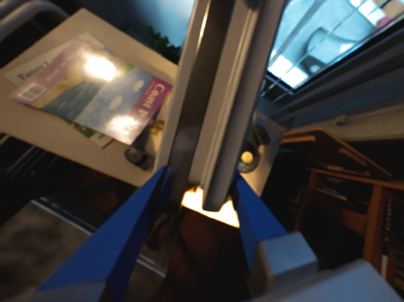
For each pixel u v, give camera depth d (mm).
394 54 314
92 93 352
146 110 384
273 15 71
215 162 81
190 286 1083
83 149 333
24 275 249
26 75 319
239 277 1205
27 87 311
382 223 457
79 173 987
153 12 560
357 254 613
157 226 897
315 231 656
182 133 60
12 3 343
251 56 71
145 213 59
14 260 248
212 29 57
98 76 361
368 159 570
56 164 646
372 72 507
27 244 256
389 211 457
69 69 344
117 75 375
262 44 72
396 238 466
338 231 713
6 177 474
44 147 312
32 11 359
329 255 672
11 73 312
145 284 299
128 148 362
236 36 89
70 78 342
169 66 431
